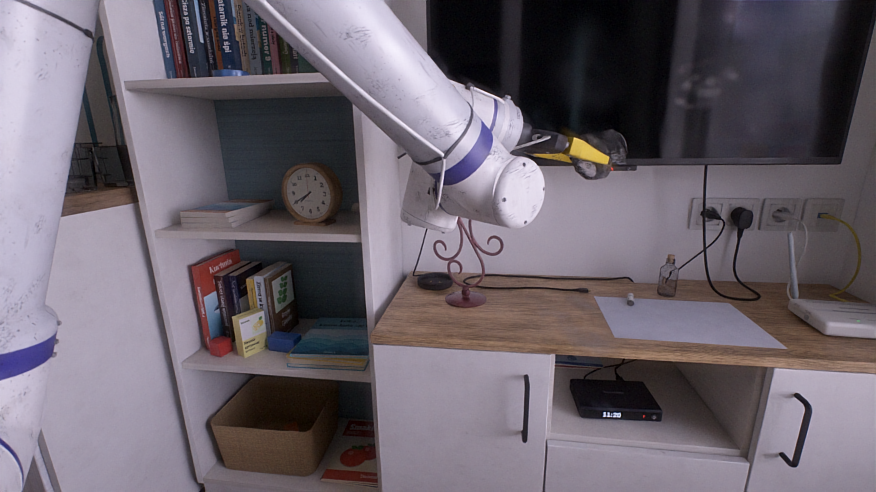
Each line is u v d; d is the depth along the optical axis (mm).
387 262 1023
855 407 714
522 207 553
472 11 892
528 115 931
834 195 987
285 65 934
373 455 1182
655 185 1040
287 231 920
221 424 1162
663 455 795
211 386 1160
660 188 1040
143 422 997
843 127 848
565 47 884
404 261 1195
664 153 911
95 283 870
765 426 747
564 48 885
